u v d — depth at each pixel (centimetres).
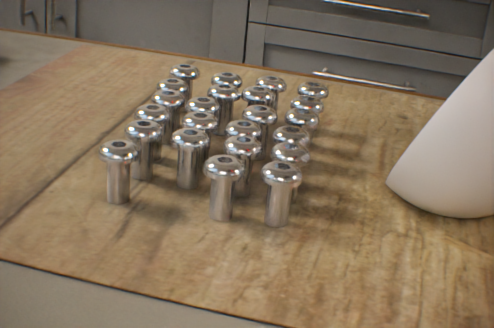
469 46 139.6
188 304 26.0
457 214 32.6
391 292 27.7
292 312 26.0
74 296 25.9
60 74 47.1
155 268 27.8
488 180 30.2
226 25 149.8
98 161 35.8
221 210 31.3
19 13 155.1
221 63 52.6
